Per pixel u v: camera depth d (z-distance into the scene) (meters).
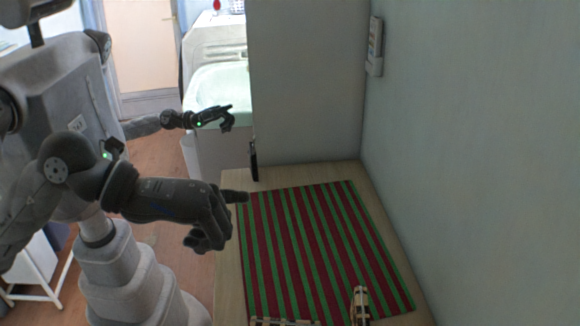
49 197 0.356
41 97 0.668
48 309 1.645
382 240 0.875
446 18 0.555
